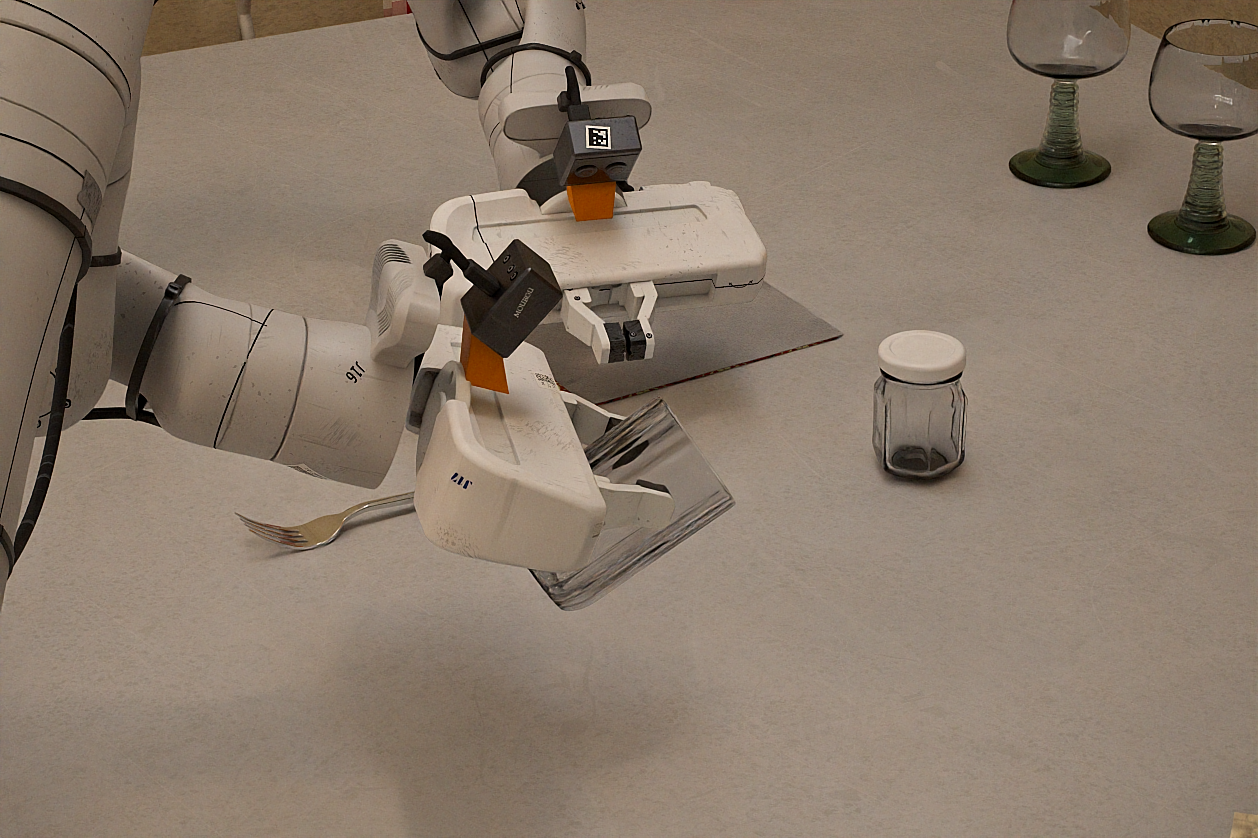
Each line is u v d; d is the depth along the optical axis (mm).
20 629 1524
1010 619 1521
